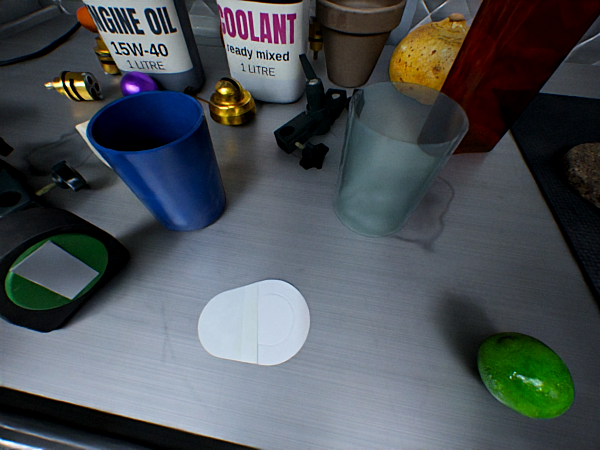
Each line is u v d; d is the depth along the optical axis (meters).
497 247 0.221
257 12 0.266
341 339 0.175
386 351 0.171
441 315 0.186
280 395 0.155
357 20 0.289
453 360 0.169
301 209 0.241
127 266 0.203
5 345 0.168
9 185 0.215
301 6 0.266
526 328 0.182
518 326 0.183
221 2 0.271
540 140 0.308
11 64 0.397
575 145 0.304
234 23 0.281
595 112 0.348
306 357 0.168
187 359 0.166
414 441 0.144
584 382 0.163
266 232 0.225
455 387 0.160
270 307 0.183
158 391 0.155
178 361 0.165
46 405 0.150
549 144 0.304
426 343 0.174
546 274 0.207
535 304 0.192
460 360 0.169
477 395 0.158
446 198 0.253
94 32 0.457
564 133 0.318
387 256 0.213
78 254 0.164
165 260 0.207
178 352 0.168
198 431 0.145
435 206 0.247
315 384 0.159
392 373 0.164
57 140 0.292
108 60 0.364
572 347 0.175
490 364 0.142
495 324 0.183
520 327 0.182
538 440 0.146
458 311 0.188
